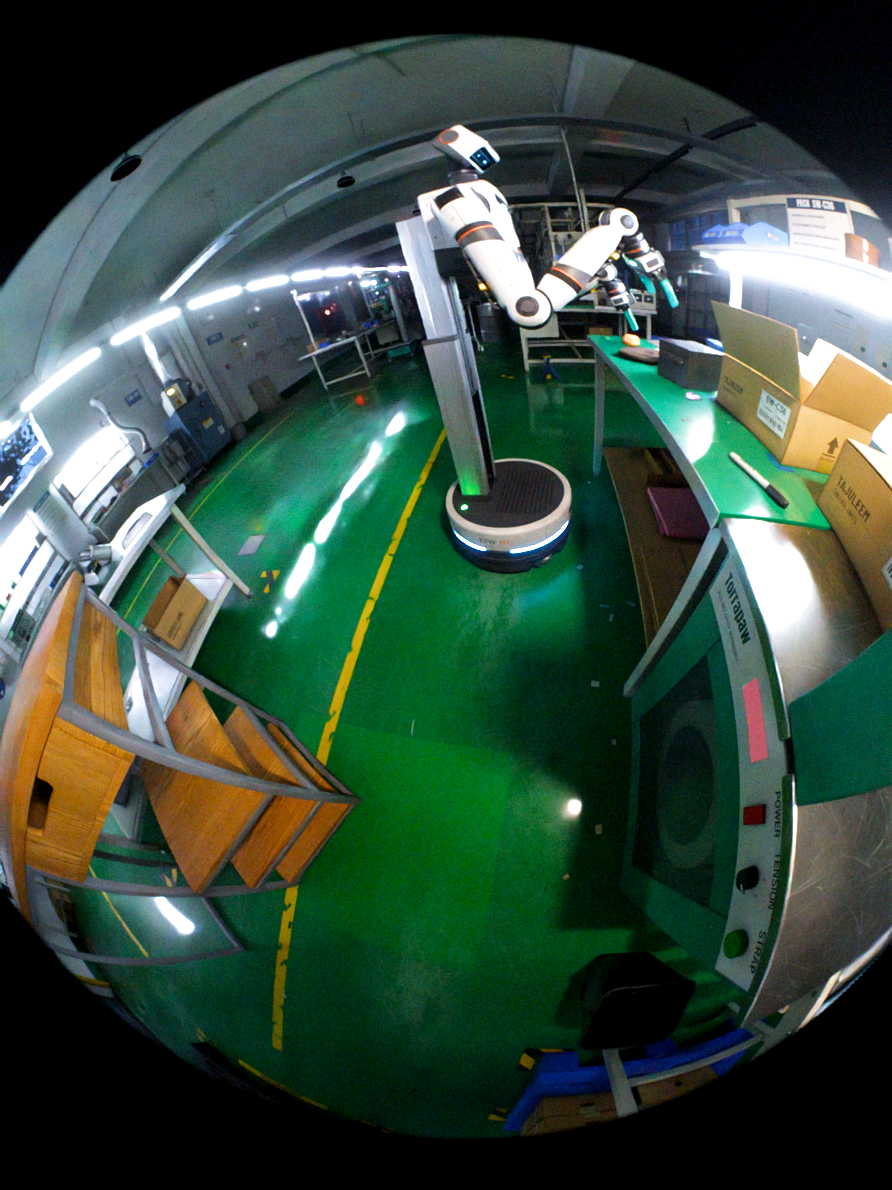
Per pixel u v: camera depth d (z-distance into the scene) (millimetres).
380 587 1453
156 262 1087
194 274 2076
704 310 3071
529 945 509
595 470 1630
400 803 873
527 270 707
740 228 288
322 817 805
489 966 474
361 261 7075
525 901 614
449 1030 289
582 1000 297
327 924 590
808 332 1282
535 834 748
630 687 867
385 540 1649
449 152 251
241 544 2015
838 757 96
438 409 2680
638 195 2085
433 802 864
